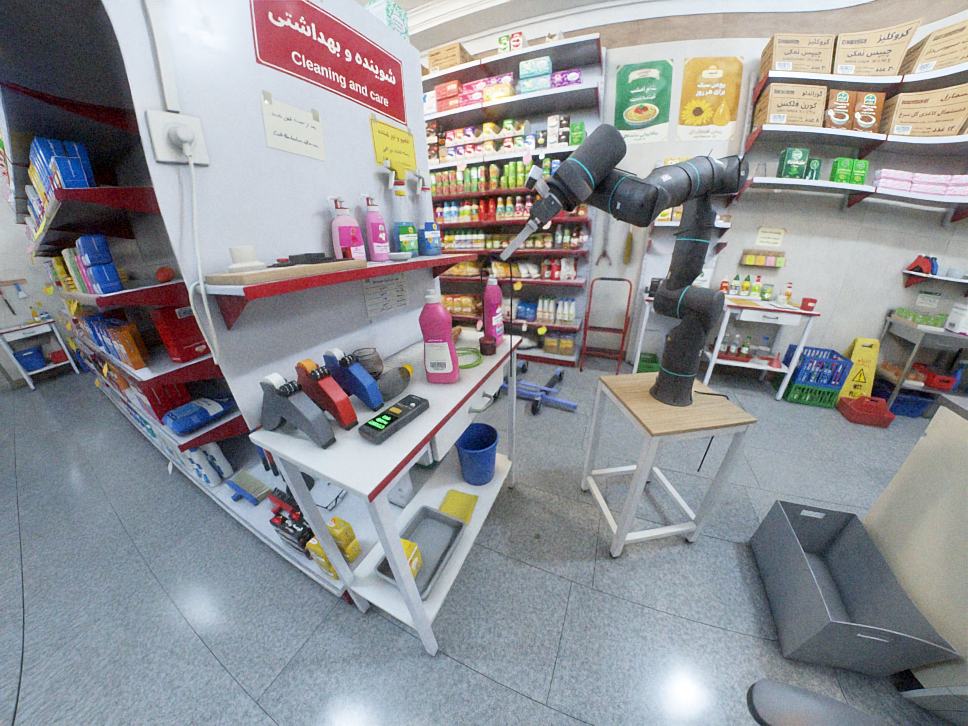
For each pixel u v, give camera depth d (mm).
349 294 792
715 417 894
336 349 657
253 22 433
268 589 1012
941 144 1210
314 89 585
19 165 922
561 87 1976
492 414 2169
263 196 543
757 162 1959
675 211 2126
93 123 770
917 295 1751
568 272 2595
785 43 1377
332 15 568
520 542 1225
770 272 2216
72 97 617
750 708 328
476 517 1118
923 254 1574
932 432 674
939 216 1495
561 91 1988
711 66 1817
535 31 2152
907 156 1467
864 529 836
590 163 593
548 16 2047
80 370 3098
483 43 2336
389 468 499
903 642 530
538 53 1970
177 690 660
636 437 1869
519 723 682
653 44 1902
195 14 350
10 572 885
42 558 948
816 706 299
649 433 855
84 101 646
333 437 562
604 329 2652
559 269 2629
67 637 722
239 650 806
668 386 972
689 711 661
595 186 639
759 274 2257
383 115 783
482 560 1153
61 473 1443
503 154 2342
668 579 1039
